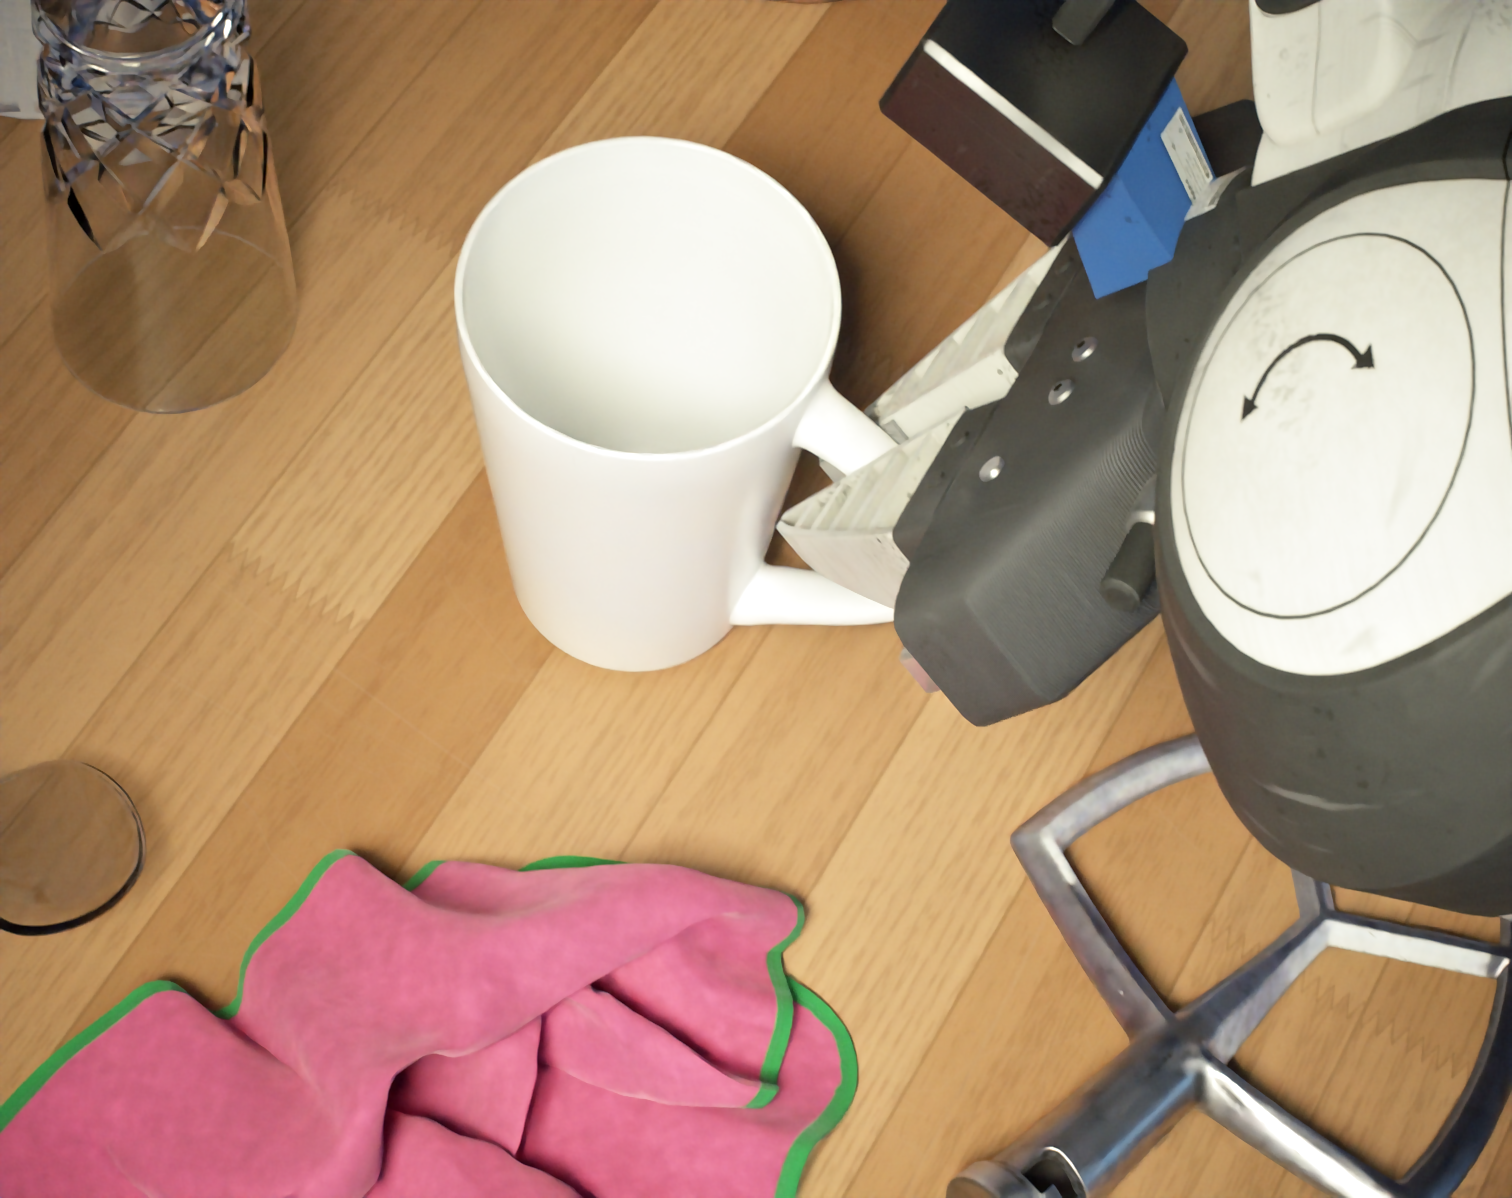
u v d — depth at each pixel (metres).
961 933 0.705
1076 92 0.551
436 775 0.717
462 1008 0.640
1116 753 0.734
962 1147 0.677
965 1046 0.690
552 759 0.722
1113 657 0.749
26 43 0.790
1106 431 0.562
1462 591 0.362
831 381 0.787
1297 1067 0.693
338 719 0.723
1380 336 0.375
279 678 0.728
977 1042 0.691
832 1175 0.671
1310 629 0.375
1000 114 0.545
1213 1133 0.683
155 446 0.761
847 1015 0.692
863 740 0.731
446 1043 0.634
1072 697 0.742
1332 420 0.376
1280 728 0.383
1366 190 0.392
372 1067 0.629
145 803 0.707
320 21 0.841
